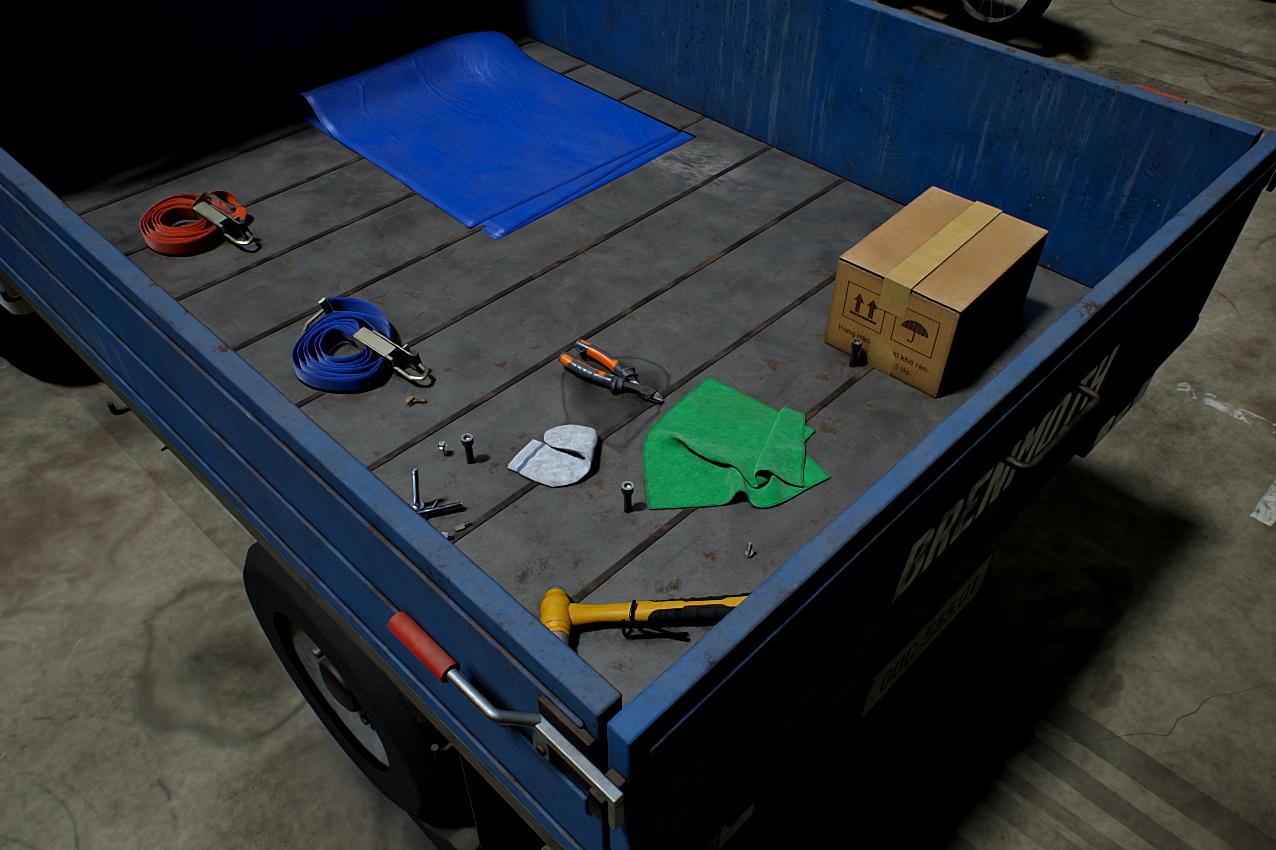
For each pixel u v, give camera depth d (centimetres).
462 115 233.8
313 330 171.8
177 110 223.4
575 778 91.4
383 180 213.3
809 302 183.3
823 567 94.8
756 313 180.8
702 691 87.4
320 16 236.6
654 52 236.1
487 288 185.8
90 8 201.2
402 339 174.9
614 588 136.5
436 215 203.6
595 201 207.9
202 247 192.7
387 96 235.9
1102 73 420.0
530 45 262.6
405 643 91.0
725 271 190.2
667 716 84.1
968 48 180.3
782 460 151.9
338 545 115.3
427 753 156.5
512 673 91.3
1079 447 155.5
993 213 171.7
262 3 225.2
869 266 160.6
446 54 245.8
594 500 148.0
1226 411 271.5
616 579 137.6
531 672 89.2
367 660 152.5
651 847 99.3
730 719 97.3
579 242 196.9
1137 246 176.4
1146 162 168.2
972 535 134.7
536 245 196.1
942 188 198.5
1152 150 166.5
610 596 135.5
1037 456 119.3
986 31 436.0
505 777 111.2
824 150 214.7
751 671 94.6
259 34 228.2
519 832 158.9
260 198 207.4
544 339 175.1
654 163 219.2
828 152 214.2
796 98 213.1
